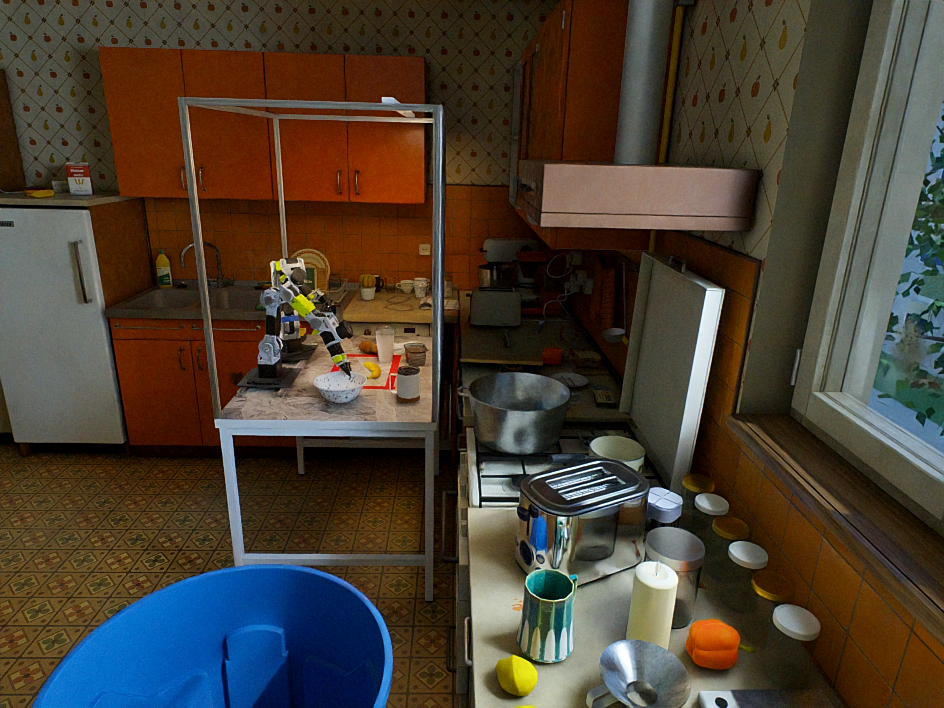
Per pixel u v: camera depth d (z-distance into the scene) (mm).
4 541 2734
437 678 2092
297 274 2496
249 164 3209
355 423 2177
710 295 1378
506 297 2951
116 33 3295
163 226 3610
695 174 1295
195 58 3047
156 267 3594
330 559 2363
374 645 1304
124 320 3182
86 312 3166
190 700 1428
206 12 3276
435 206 1955
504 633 1120
